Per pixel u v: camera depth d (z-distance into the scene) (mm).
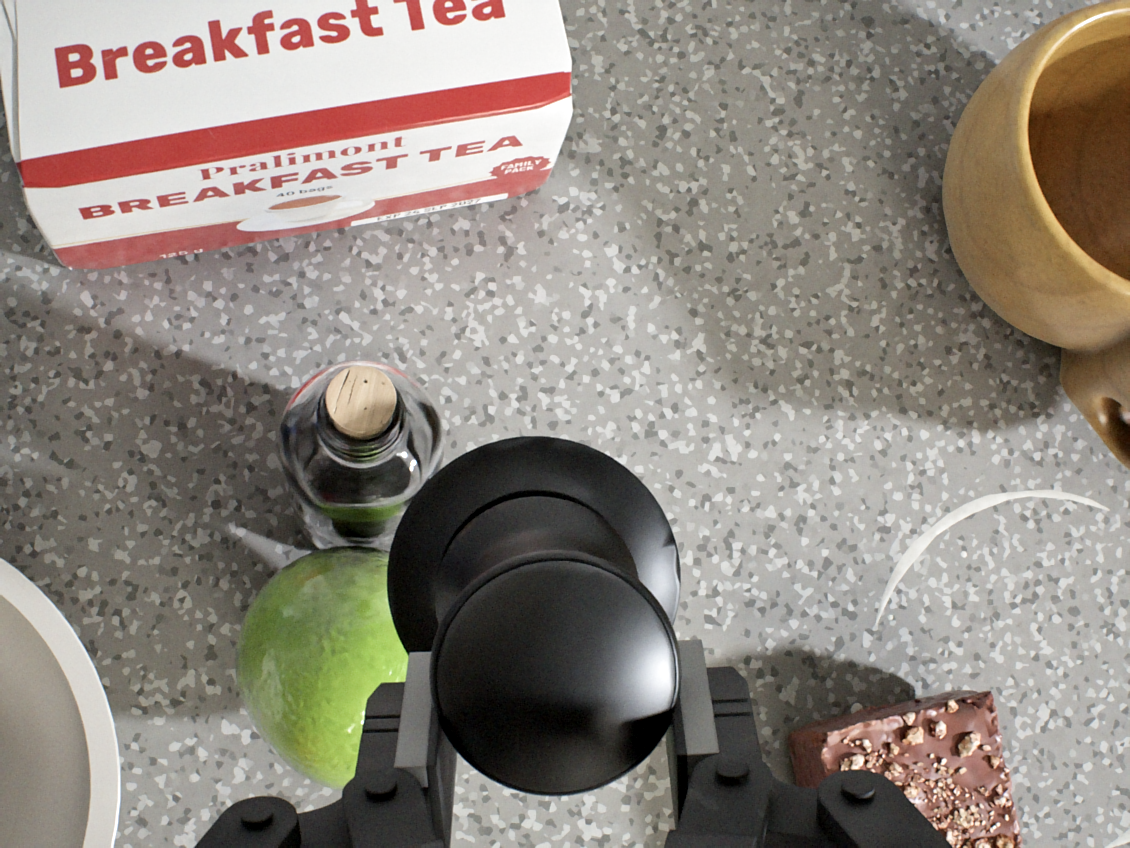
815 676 475
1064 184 496
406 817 247
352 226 478
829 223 498
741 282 491
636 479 357
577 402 479
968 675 481
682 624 472
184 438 462
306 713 389
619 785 463
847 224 498
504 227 484
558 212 487
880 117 506
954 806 442
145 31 399
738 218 494
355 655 388
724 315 489
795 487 483
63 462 456
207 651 453
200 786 447
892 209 501
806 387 489
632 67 497
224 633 455
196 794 447
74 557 452
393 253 478
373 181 438
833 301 494
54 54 395
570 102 416
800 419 487
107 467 458
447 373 475
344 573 401
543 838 458
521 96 409
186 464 461
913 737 442
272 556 460
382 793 250
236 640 455
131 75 397
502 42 411
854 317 494
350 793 253
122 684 449
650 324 485
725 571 477
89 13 398
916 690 479
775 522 481
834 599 480
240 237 462
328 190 437
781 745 471
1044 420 497
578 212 488
